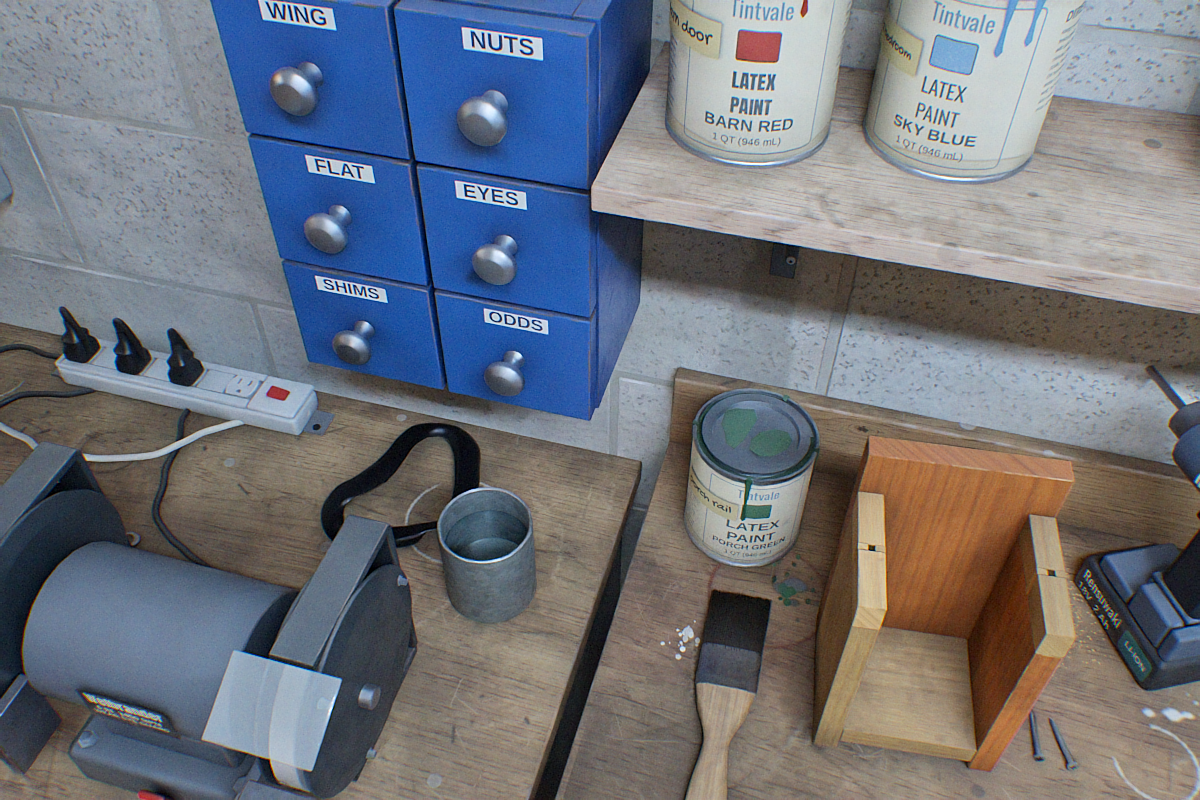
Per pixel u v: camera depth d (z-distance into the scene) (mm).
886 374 945
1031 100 611
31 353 1229
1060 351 875
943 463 722
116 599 762
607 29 644
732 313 946
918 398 955
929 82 609
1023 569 739
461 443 1113
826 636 828
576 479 1099
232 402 1128
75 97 981
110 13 901
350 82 683
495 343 820
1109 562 886
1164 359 853
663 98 715
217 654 736
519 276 763
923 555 796
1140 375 870
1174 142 680
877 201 631
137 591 767
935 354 914
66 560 787
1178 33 676
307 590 737
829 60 621
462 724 905
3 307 1251
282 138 741
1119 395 890
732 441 896
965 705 822
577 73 633
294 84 660
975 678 825
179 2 874
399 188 735
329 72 682
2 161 1073
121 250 1118
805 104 631
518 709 915
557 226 720
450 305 804
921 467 728
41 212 1112
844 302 905
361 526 777
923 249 607
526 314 788
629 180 645
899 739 803
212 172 1001
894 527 779
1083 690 866
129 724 779
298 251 808
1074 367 883
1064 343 869
